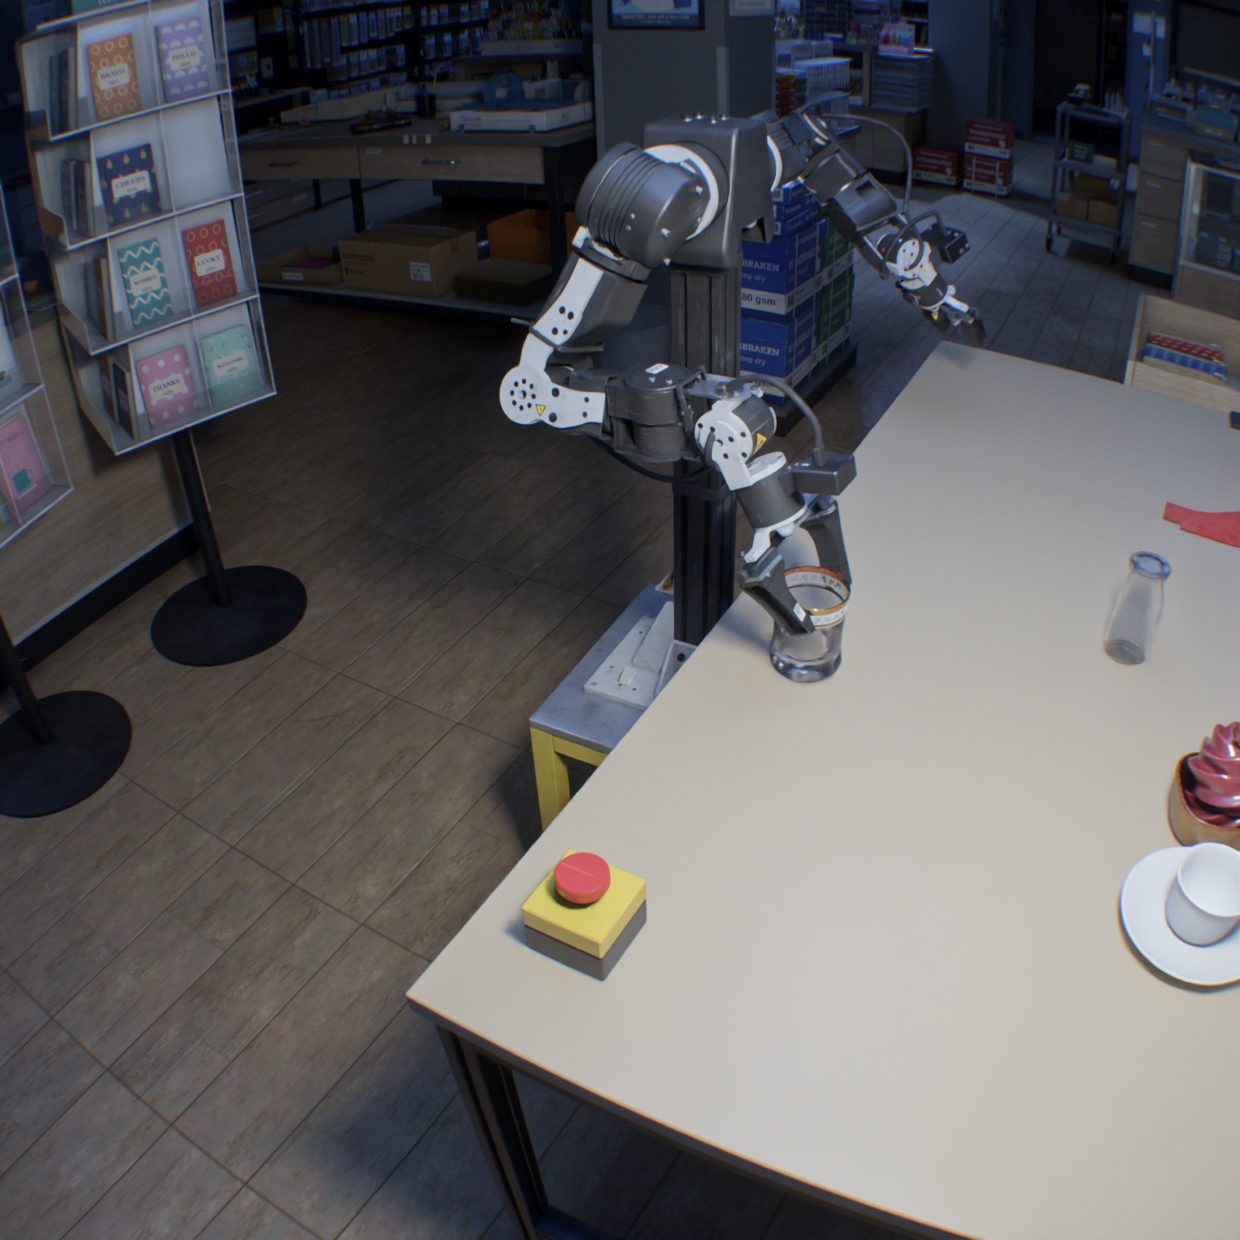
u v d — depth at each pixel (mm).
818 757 912
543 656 2249
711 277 1074
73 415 2161
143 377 1883
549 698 1409
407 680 2194
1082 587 1116
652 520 2709
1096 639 1034
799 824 847
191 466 2159
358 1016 1493
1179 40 9155
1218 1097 574
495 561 2572
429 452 3098
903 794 868
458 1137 1316
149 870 1737
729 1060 661
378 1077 1399
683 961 736
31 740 1995
